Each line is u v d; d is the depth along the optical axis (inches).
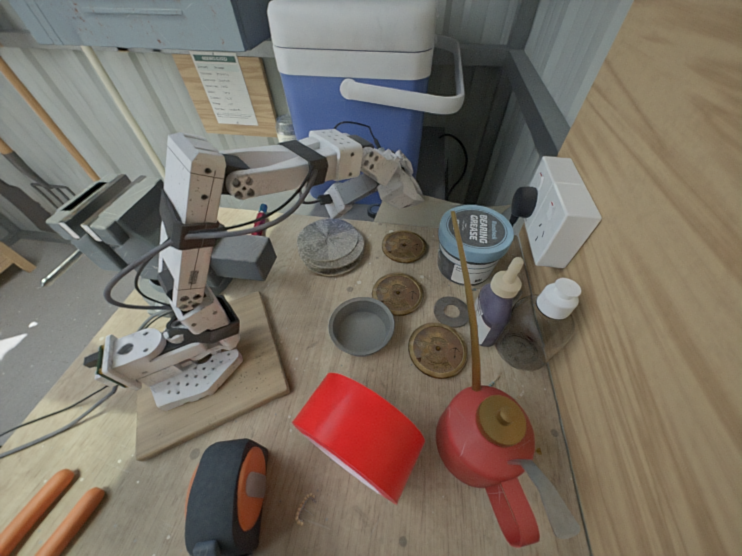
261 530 10.58
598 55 17.00
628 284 9.81
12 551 10.27
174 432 12.17
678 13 9.01
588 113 13.33
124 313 16.49
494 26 30.25
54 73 40.85
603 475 9.98
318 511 10.91
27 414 45.96
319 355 14.83
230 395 13.10
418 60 17.30
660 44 9.58
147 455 11.70
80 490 11.36
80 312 57.93
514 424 9.15
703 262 7.41
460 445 9.85
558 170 13.59
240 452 9.76
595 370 10.96
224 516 8.64
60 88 42.98
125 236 13.55
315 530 10.57
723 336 6.76
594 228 11.86
